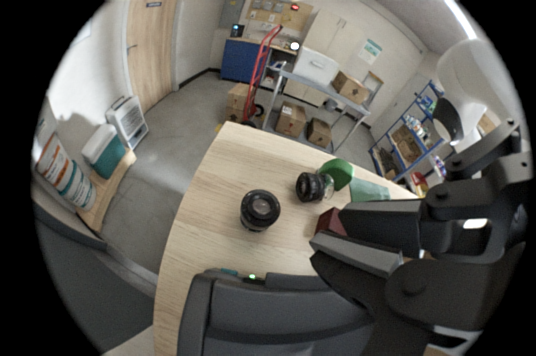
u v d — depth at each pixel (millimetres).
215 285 86
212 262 188
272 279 117
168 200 965
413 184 1396
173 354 62
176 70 1426
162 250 757
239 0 1059
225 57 1837
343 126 2651
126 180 854
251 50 1752
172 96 1624
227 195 257
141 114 953
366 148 2519
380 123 2797
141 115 960
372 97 2442
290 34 1750
